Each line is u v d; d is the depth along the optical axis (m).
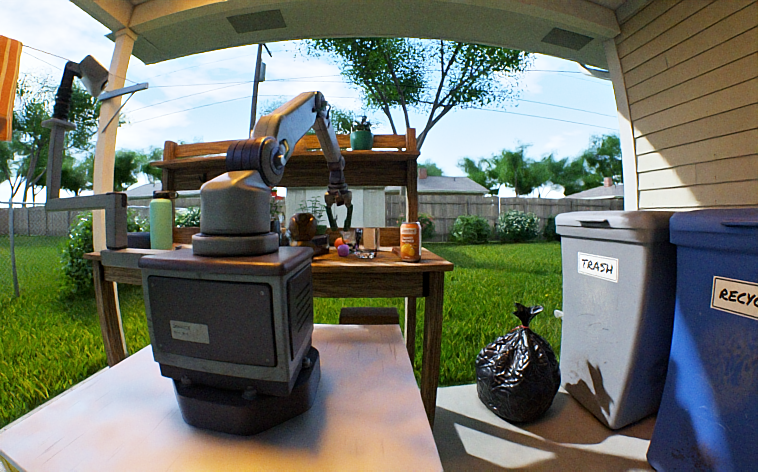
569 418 0.949
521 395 0.960
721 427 0.318
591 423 0.873
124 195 0.335
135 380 0.315
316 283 0.807
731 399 0.318
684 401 0.477
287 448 0.244
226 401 0.260
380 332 0.585
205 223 0.315
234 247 0.305
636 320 0.751
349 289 0.807
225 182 0.319
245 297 0.271
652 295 0.721
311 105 0.572
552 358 1.036
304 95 0.565
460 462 0.829
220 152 1.287
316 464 0.224
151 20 1.187
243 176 0.337
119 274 0.806
